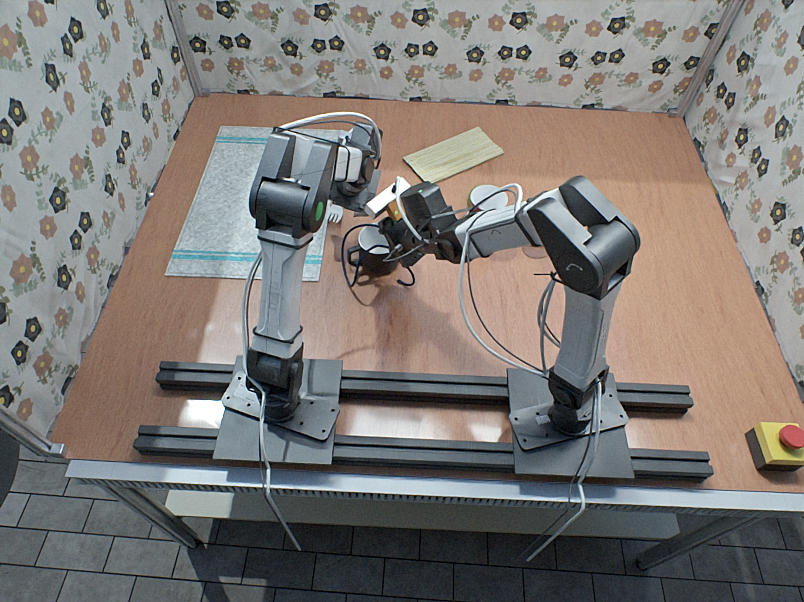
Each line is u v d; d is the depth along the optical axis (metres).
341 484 0.925
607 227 0.664
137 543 1.593
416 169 1.366
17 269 0.865
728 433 0.989
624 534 1.418
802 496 0.928
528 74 1.470
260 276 1.168
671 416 1.006
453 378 0.997
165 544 1.593
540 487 0.929
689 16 1.323
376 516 1.431
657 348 1.091
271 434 0.921
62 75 0.957
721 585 1.561
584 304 0.707
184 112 1.476
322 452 0.905
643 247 1.246
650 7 1.318
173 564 1.563
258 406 0.939
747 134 1.245
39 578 1.532
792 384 1.050
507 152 1.428
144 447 0.910
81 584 1.527
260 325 0.815
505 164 1.400
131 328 1.091
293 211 0.727
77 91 1.001
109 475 0.924
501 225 0.725
